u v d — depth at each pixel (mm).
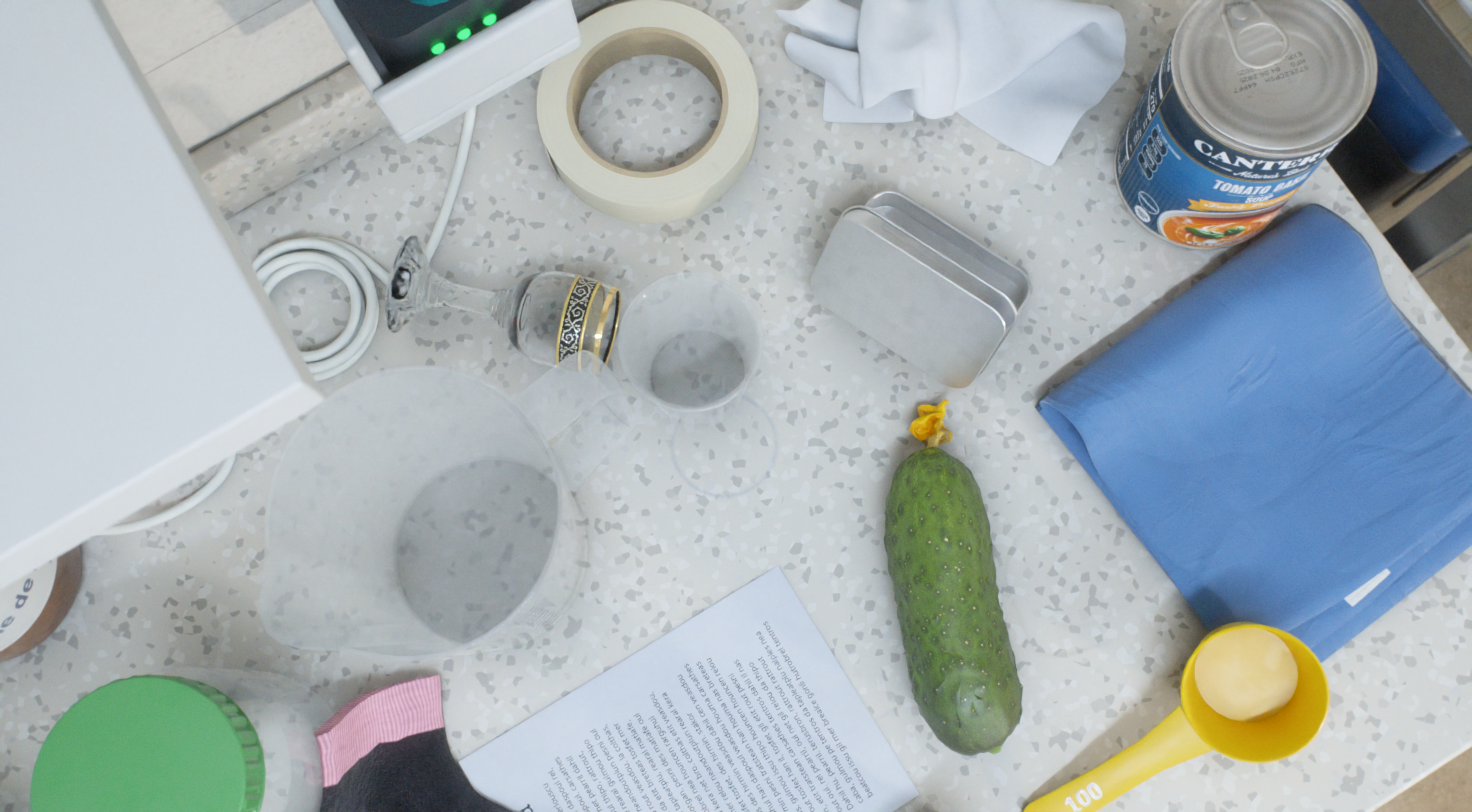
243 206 718
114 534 663
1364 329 682
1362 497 672
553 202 720
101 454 329
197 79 635
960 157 720
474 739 665
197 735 544
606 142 727
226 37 620
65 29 352
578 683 669
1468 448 676
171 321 335
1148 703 661
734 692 666
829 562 679
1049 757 657
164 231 340
